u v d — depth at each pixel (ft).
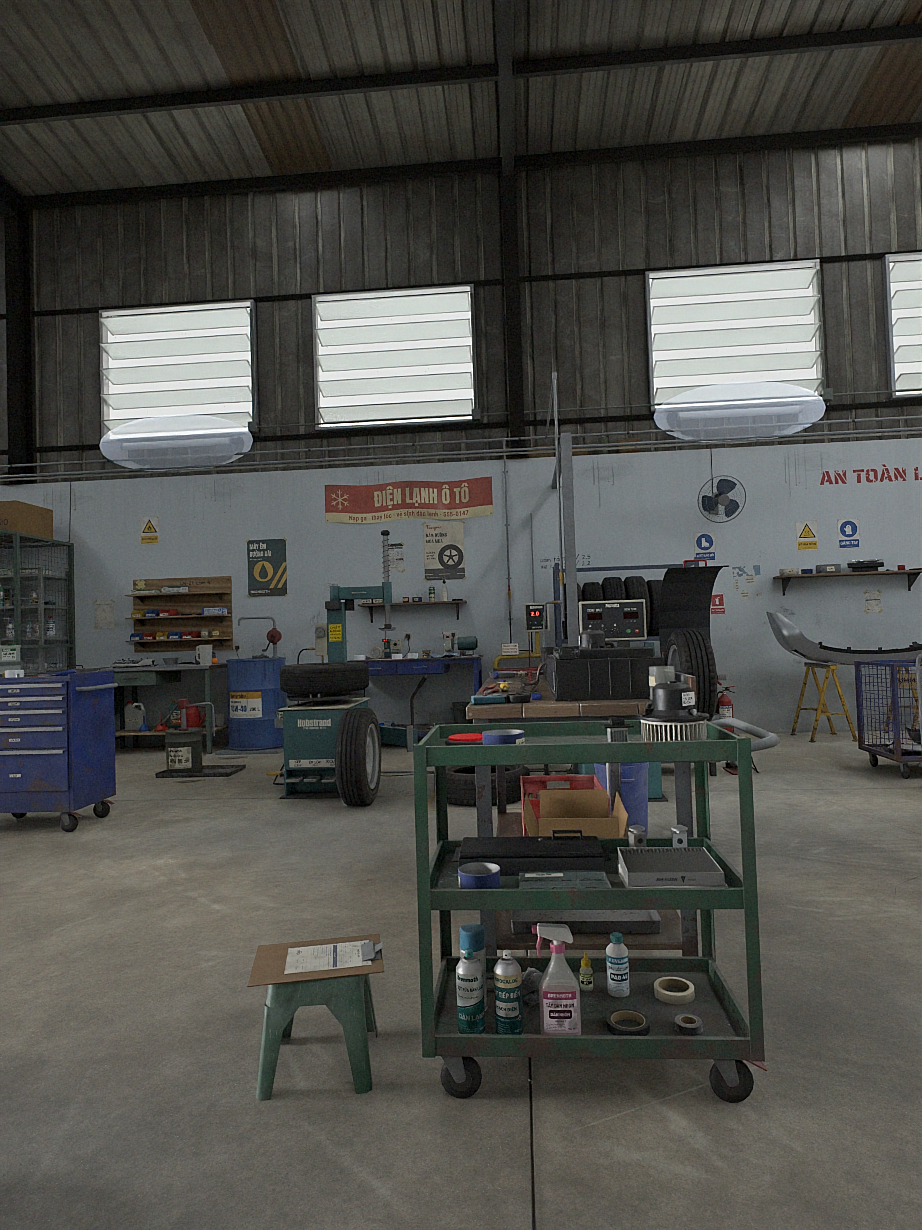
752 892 5.226
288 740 16.275
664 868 5.565
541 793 9.629
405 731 17.512
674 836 6.294
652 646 16.218
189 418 25.020
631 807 12.037
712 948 6.539
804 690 23.087
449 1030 5.703
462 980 5.603
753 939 5.217
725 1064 5.327
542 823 8.147
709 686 14.554
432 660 22.637
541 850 6.106
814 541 23.815
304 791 16.616
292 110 23.271
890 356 24.224
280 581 25.170
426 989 5.391
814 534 23.821
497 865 5.811
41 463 25.847
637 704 6.747
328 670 16.260
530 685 9.463
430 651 24.293
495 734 5.903
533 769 18.535
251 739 22.980
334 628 18.359
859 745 17.858
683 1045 5.249
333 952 6.143
